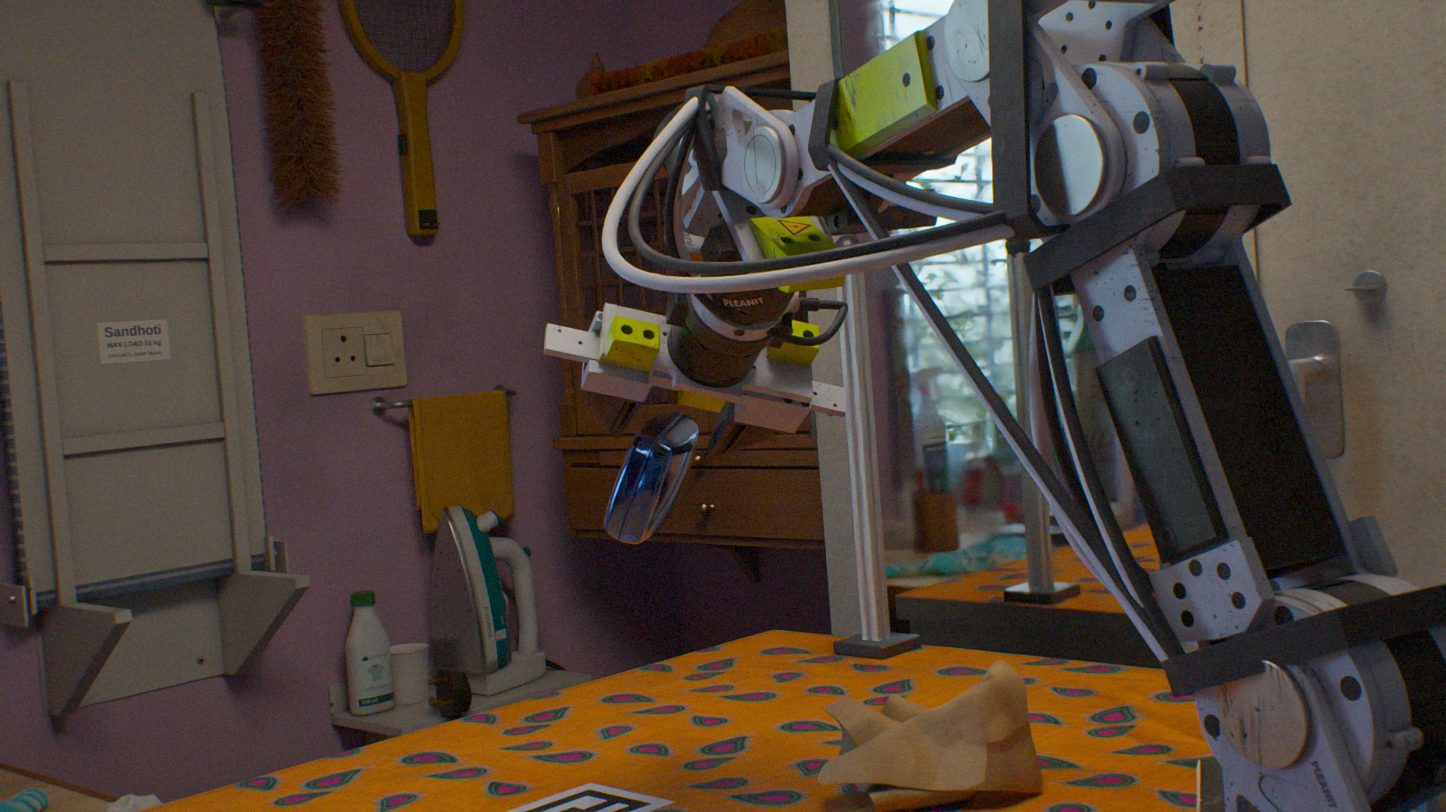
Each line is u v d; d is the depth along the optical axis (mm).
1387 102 1290
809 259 698
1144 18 715
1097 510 647
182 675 2072
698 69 2137
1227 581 608
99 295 1955
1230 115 650
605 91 2264
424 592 2350
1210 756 1086
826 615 2499
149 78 2009
